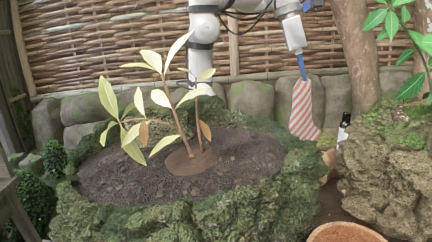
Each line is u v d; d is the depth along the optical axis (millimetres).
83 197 276
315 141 349
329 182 607
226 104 1575
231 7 563
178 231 222
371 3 1451
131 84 1619
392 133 390
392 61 1545
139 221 224
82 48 1541
